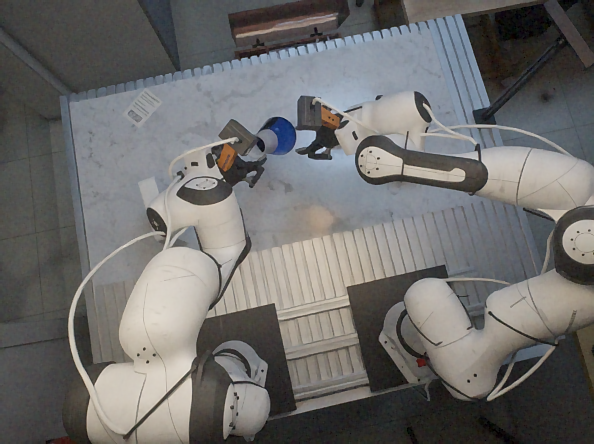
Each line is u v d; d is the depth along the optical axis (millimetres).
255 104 1392
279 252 1307
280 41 2355
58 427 1545
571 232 677
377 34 1435
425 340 879
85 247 1312
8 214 2190
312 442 1988
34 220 2183
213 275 666
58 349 1642
